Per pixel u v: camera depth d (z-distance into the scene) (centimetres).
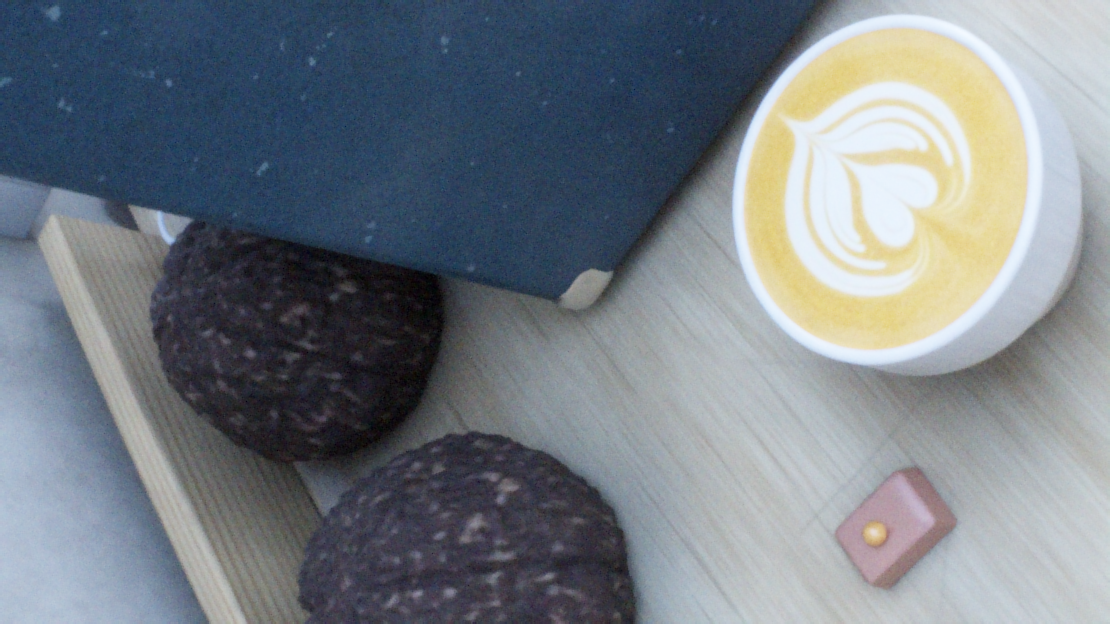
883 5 45.3
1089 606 37.9
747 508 45.9
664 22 42.1
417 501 44.2
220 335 50.7
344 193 39.9
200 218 37.8
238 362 50.8
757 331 46.7
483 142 41.5
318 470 59.7
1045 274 34.8
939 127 35.5
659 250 49.8
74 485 56.6
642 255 50.2
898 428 42.8
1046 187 33.7
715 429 47.1
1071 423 39.2
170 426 57.3
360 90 37.6
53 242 63.6
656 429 48.7
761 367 46.3
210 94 35.1
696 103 45.4
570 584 44.3
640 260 50.2
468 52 38.8
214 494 55.6
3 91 31.6
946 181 35.2
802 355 45.4
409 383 54.7
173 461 55.6
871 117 36.8
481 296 55.0
